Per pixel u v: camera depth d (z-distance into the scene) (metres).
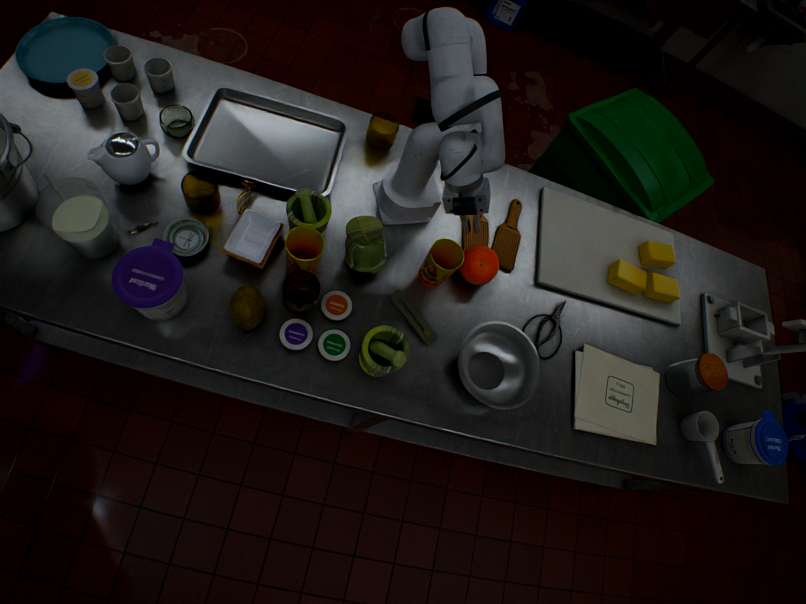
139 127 1.034
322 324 0.986
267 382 0.910
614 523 1.891
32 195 0.876
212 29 2.274
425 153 0.915
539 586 1.711
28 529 1.327
